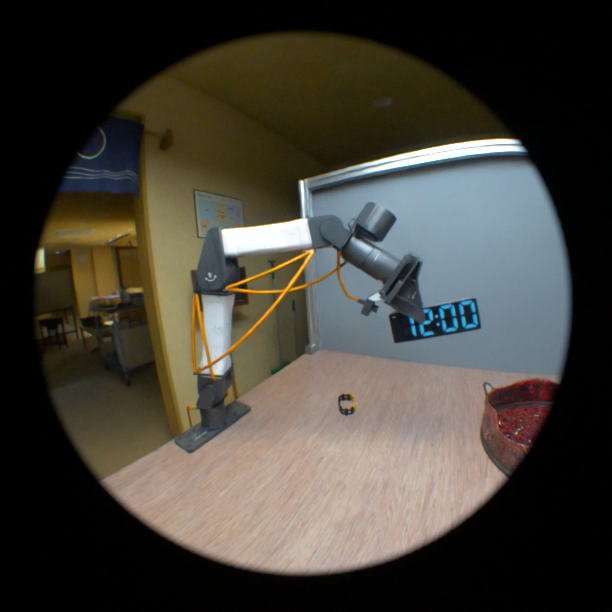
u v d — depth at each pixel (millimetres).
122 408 1986
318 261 1005
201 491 380
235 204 1753
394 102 1703
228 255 472
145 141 1166
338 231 440
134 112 1071
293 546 281
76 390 2287
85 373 2772
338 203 915
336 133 2203
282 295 427
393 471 401
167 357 1341
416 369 800
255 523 320
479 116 1749
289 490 382
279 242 467
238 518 329
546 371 624
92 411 1903
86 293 7308
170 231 1344
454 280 747
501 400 512
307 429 544
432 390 658
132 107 1060
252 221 1919
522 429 425
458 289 745
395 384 715
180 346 1422
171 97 1249
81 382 2499
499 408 510
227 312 512
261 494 375
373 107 1781
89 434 1567
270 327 2147
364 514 325
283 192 2256
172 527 300
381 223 441
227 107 1626
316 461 445
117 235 6074
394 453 445
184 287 1437
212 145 1549
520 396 512
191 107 1378
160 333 1304
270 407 645
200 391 525
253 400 685
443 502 319
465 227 703
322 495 367
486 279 695
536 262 609
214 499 364
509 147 557
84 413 1854
